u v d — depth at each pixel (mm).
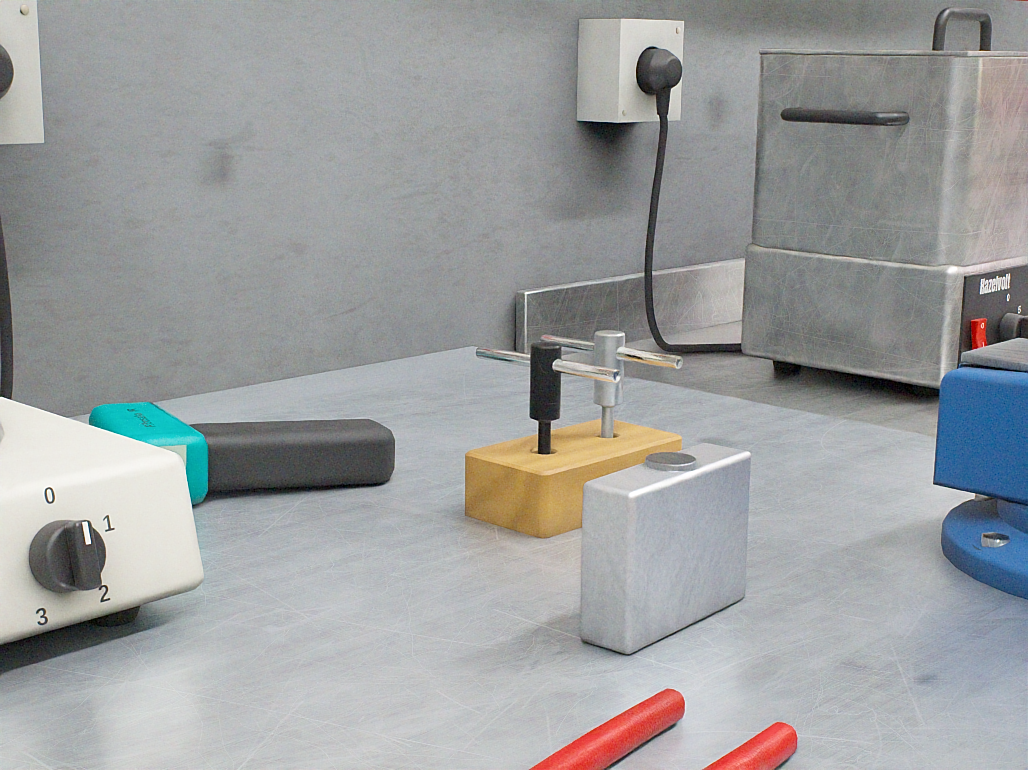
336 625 647
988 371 738
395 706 569
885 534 781
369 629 643
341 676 595
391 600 677
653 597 625
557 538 767
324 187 1134
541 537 766
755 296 1265
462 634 639
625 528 607
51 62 963
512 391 1096
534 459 782
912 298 1166
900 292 1172
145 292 1037
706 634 643
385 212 1181
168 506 640
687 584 643
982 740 548
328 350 1161
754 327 1270
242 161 1078
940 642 638
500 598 682
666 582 631
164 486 640
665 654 621
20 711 561
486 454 791
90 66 982
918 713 569
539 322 1302
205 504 816
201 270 1067
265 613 660
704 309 1468
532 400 789
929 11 1712
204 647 622
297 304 1132
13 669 598
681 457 645
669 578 632
